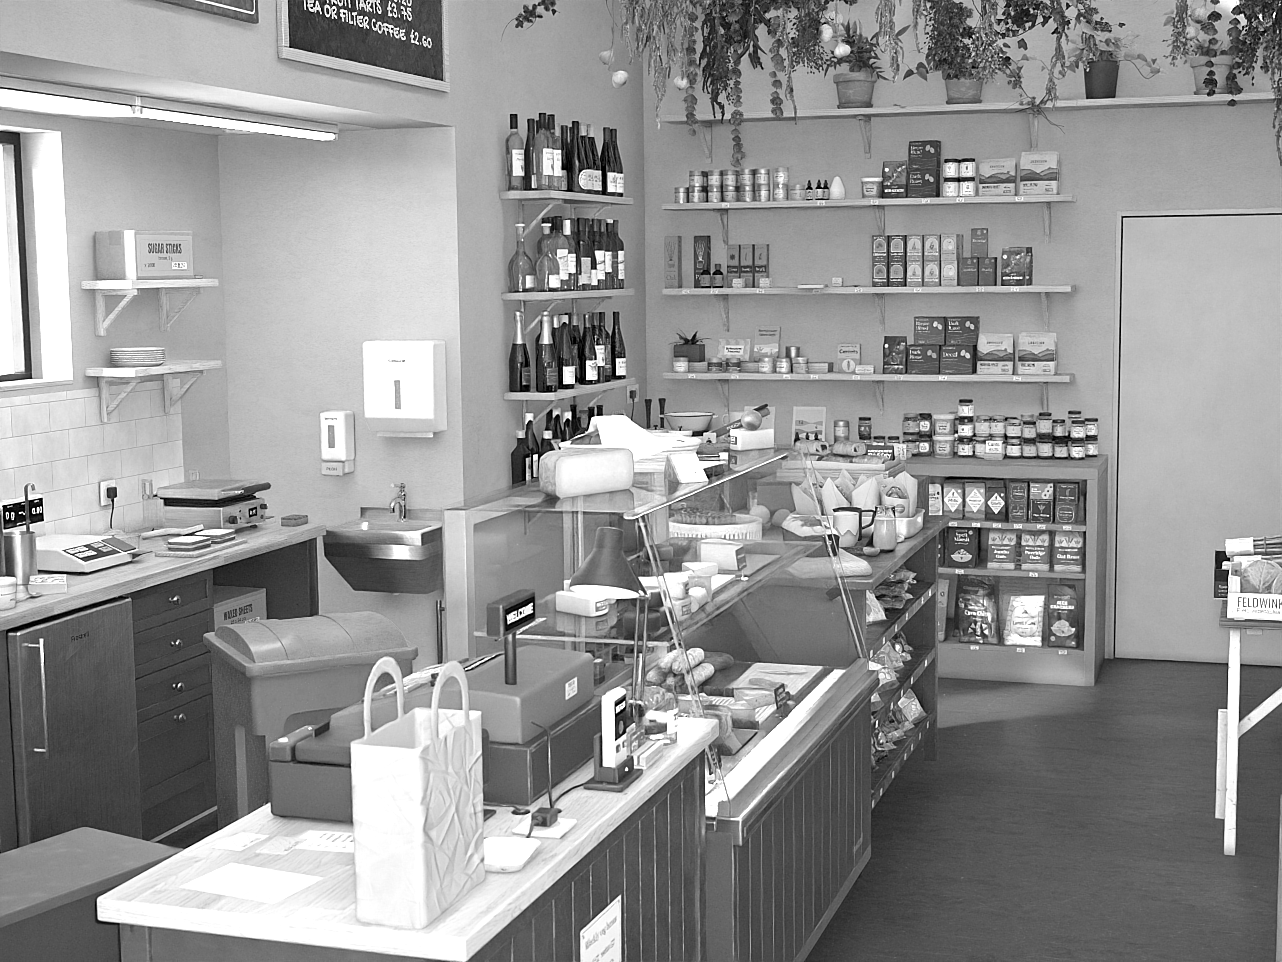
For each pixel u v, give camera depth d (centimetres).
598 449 429.1
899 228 860.2
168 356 685.0
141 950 276.3
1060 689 792.4
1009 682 806.8
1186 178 818.1
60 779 529.6
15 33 439.9
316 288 707.9
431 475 701.8
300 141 702.9
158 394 677.8
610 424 463.9
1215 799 628.3
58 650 527.2
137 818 567.2
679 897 366.9
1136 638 848.0
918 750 696.0
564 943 304.5
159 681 584.0
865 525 614.1
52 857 336.5
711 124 881.3
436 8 661.4
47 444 615.8
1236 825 599.2
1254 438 821.9
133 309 662.8
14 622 508.0
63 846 342.9
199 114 582.3
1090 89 807.9
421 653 711.8
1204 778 653.9
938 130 849.5
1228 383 822.6
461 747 271.9
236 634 517.7
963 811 618.0
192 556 600.8
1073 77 828.2
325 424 702.7
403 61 636.9
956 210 851.1
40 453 612.4
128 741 561.6
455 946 257.4
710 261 885.3
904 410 869.3
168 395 680.6
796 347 872.1
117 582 555.3
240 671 506.1
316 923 264.1
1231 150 810.9
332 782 309.6
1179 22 639.2
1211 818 607.0
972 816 612.3
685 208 868.5
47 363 631.9
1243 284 815.9
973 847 579.8
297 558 679.8
